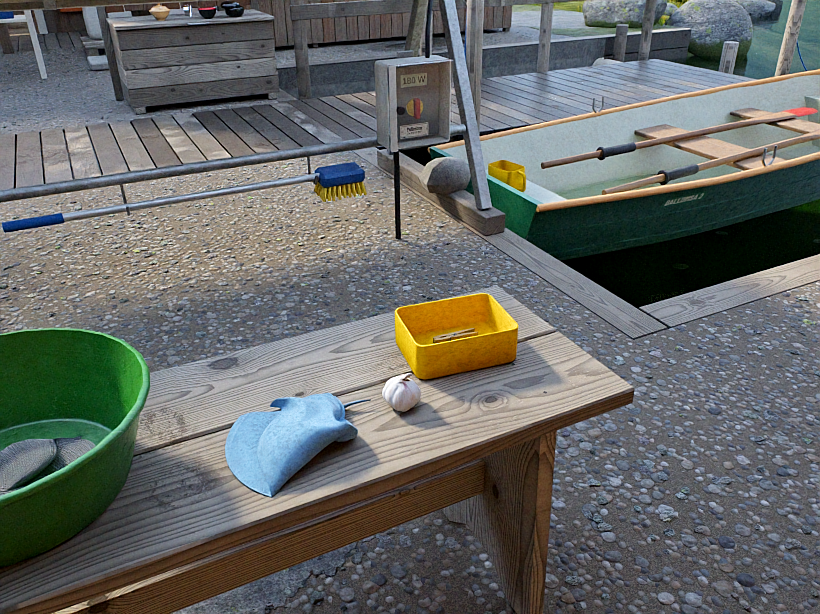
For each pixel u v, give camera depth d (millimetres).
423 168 3089
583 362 1026
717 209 3262
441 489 1131
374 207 2887
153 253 2497
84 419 910
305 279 2307
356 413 925
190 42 4318
